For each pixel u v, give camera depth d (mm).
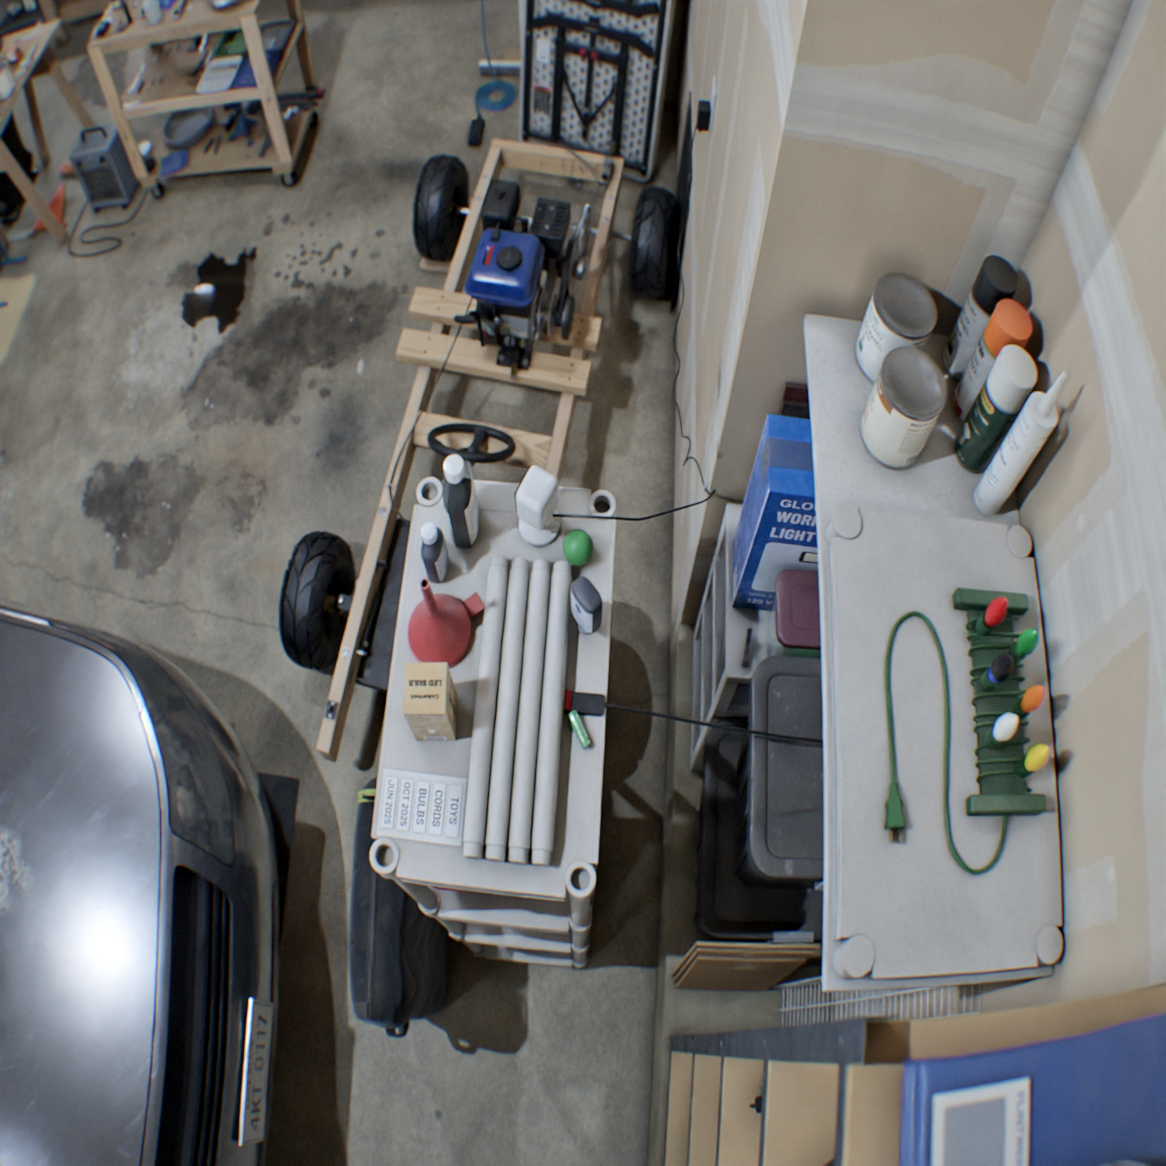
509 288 2413
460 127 3593
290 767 2577
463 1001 2342
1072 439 1081
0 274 3368
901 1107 637
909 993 1548
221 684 2667
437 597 1321
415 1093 2238
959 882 1018
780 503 1460
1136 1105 578
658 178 3479
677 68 3477
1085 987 913
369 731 2626
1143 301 877
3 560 2814
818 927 1732
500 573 1345
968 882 1018
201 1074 1623
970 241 1224
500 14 3926
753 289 1382
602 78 3201
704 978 1931
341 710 2374
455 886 1227
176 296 3258
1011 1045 651
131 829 1707
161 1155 1511
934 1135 582
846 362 1349
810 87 1049
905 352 1207
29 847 1614
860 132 1097
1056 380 1130
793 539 1551
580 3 2999
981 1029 658
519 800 1221
